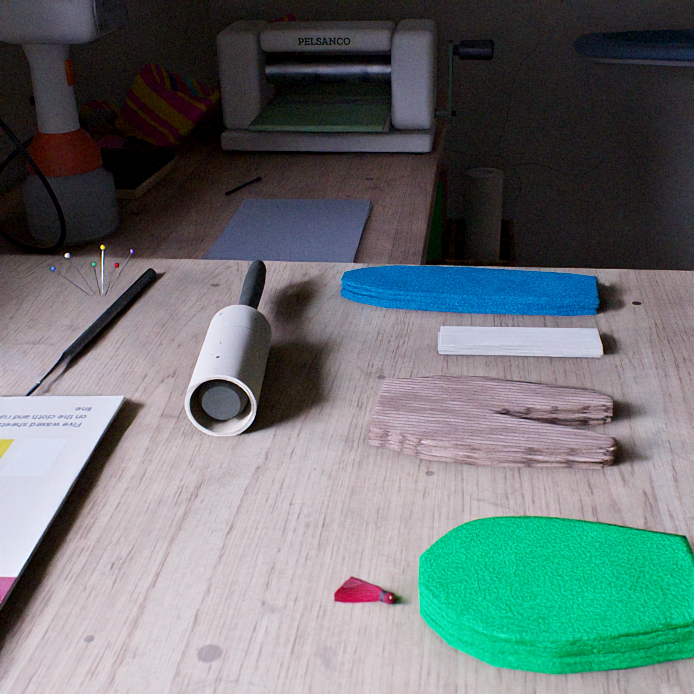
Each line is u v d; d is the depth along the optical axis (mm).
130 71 1796
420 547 516
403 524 534
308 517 542
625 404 642
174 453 604
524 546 481
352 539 523
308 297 812
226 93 1374
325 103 1411
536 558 473
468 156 2391
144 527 537
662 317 760
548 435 583
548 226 2445
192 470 586
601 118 2310
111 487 573
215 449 607
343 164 1338
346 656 447
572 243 2457
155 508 553
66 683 437
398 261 1014
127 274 868
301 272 861
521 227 2455
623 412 633
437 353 715
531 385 638
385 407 618
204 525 538
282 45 1349
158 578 499
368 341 736
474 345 708
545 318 764
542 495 554
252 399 608
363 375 688
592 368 688
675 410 634
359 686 430
